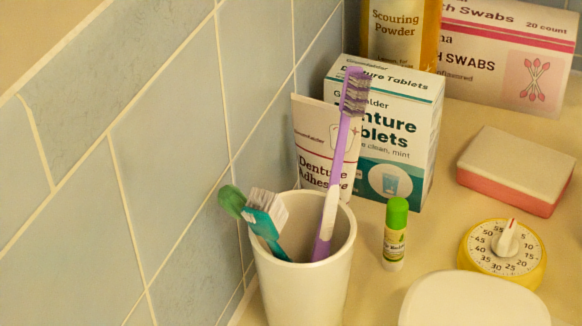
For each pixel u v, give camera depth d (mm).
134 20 342
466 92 737
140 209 389
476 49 702
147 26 354
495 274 551
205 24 411
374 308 564
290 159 604
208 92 434
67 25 304
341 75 590
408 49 625
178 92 399
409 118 576
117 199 364
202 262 482
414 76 586
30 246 306
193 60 407
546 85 698
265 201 430
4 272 293
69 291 341
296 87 579
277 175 583
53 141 305
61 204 320
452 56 716
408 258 599
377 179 629
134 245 393
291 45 547
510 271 554
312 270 473
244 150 507
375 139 602
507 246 551
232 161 493
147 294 420
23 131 285
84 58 312
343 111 479
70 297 343
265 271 490
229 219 509
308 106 535
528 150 648
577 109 730
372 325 553
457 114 730
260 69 501
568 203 636
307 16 564
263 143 538
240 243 542
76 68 308
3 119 275
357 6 688
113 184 358
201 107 430
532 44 677
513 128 712
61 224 324
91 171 337
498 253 558
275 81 533
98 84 327
